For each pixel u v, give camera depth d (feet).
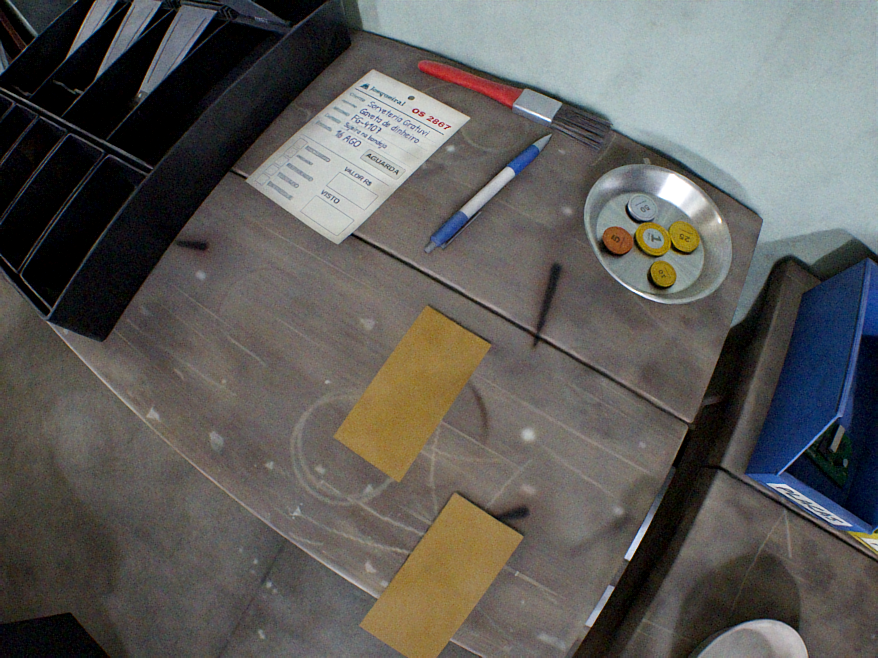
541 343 0.885
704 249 0.942
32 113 0.896
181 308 0.893
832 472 0.857
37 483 3.194
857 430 0.895
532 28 0.908
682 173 1.013
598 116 1.057
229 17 0.969
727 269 0.868
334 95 1.062
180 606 2.992
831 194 0.816
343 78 1.081
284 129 1.029
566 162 1.008
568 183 0.991
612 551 0.775
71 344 0.864
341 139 1.015
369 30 1.163
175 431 0.819
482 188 0.981
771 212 0.982
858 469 0.859
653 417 0.847
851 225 0.841
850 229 0.852
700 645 0.753
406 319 0.894
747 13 0.604
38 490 3.176
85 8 1.067
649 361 0.878
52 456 3.278
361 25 1.156
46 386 3.464
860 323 0.720
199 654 2.883
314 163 0.995
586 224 0.885
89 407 3.428
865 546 0.820
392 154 1.003
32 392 3.440
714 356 0.883
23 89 1.035
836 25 0.513
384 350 0.875
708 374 0.872
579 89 1.009
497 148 1.015
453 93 1.065
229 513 3.238
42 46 1.008
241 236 0.942
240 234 0.944
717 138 0.901
